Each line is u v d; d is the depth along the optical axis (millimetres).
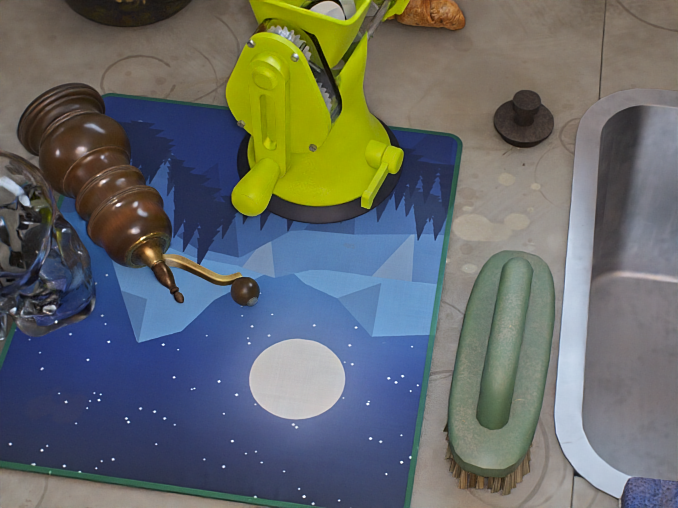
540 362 953
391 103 1166
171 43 1209
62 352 1008
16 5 1237
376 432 969
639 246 1288
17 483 948
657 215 1256
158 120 1148
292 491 941
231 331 1020
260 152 1008
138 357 1006
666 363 1255
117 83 1179
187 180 1109
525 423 924
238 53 1202
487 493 945
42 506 937
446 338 1022
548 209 1097
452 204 1095
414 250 1067
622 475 951
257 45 947
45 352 1008
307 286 1046
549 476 953
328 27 942
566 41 1213
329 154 1061
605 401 1230
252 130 1015
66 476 948
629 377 1245
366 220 1085
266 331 1021
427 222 1084
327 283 1047
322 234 1076
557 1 1244
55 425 971
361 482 945
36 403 982
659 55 1203
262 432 969
